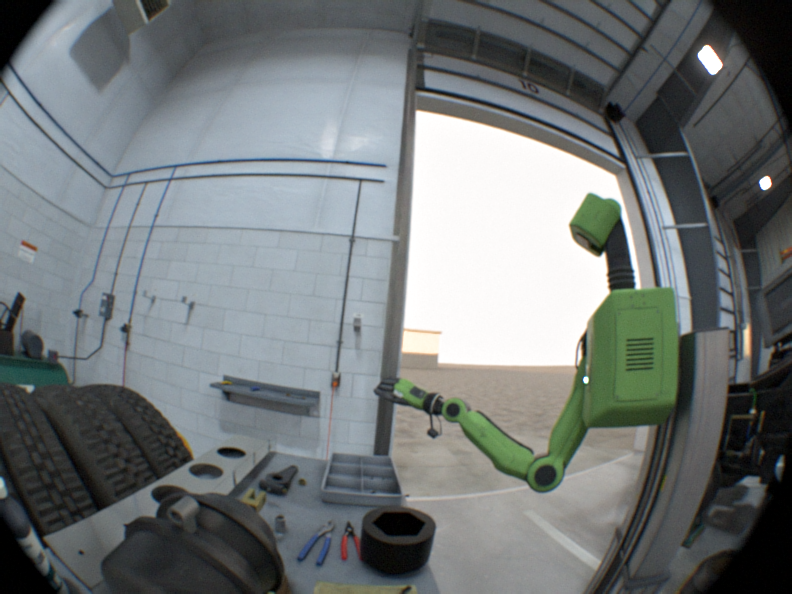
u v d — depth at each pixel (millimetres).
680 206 2944
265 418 2060
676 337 265
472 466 2935
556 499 1786
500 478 2498
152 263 2239
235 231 2379
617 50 2132
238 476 644
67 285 1887
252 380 2119
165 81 2701
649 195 3099
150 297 2167
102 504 336
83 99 1253
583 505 1532
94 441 437
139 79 2103
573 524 1294
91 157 1852
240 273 2301
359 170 2610
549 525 1387
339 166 2604
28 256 1131
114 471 434
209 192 2448
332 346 2239
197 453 1907
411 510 508
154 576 83
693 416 195
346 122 2747
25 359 871
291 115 2731
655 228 2963
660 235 2940
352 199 2532
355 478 879
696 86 1426
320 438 2067
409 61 3134
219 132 2629
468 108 3040
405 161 2572
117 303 2106
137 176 2438
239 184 2488
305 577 329
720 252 3309
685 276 2875
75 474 279
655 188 3220
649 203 3074
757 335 2816
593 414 347
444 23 2858
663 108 2665
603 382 344
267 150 2599
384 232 2484
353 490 779
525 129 3167
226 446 843
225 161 2524
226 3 2367
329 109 2782
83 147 1645
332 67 2993
